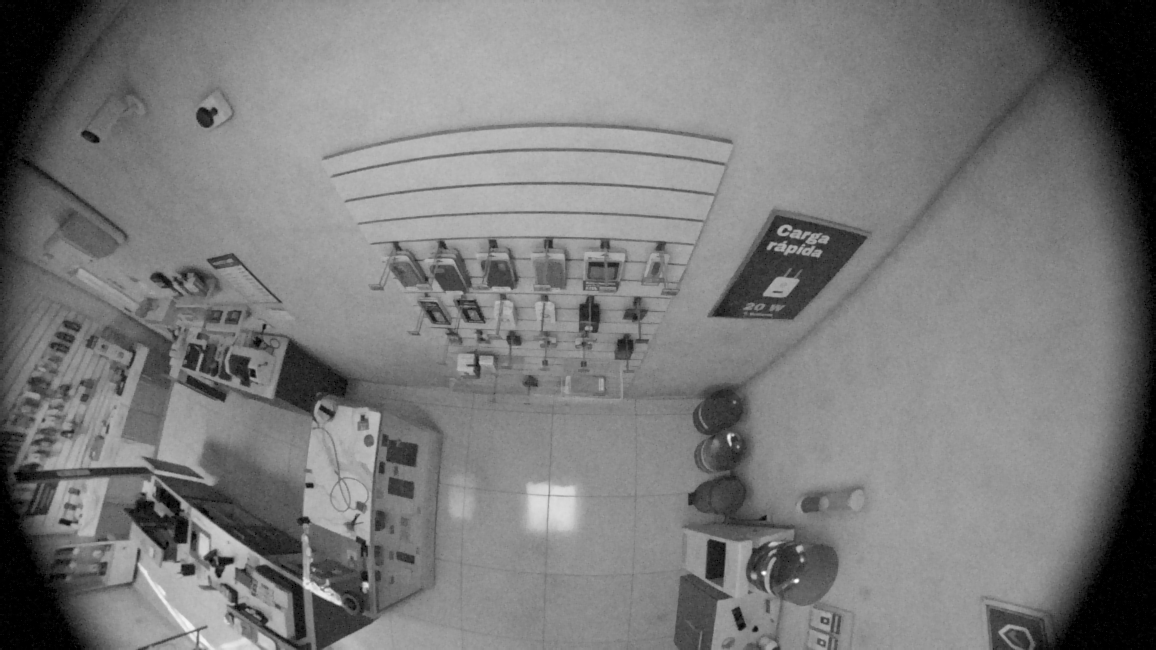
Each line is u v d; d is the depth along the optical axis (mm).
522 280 1150
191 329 1814
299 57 385
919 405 671
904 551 538
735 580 1130
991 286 389
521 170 742
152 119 320
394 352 1871
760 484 1763
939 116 350
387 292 1270
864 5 242
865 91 403
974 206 414
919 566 450
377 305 1368
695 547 1716
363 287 1236
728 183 749
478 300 1275
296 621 871
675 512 2120
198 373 1616
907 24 229
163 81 261
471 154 697
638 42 460
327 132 591
